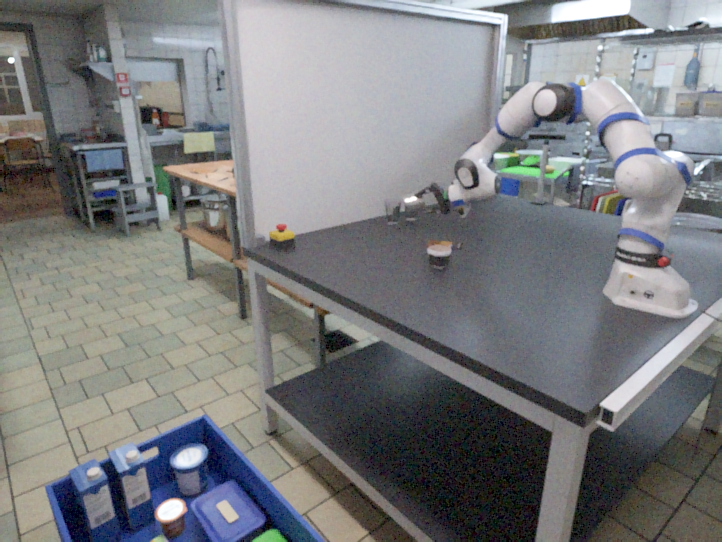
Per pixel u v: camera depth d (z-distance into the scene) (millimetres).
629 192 1163
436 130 2301
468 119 2434
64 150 5165
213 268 3993
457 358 1058
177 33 5971
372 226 2034
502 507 1390
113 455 1164
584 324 1168
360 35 1879
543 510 983
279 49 1675
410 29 2036
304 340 2822
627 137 1203
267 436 2036
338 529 1600
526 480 1486
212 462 1390
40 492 1759
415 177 2290
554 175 3080
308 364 2573
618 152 1216
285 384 1984
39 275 3869
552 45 5039
